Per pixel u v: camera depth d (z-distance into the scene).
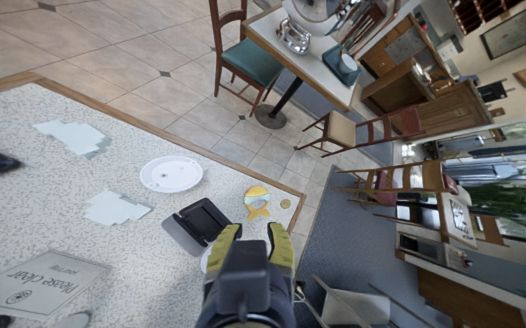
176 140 0.281
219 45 0.698
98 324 0.182
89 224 0.200
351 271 1.342
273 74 0.863
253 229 0.308
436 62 2.796
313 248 1.206
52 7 0.798
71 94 0.226
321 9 0.399
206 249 0.258
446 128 2.402
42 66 0.717
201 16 1.291
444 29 2.376
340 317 0.953
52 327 0.166
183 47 1.122
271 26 0.545
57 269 0.166
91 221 0.202
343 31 2.464
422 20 2.301
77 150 0.202
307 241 1.192
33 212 0.181
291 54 0.560
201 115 1.045
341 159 1.745
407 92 2.247
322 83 0.616
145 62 0.957
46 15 0.777
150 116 0.887
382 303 1.178
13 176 0.181
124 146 0.241
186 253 0.243
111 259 0.201
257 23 0.508
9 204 0.174
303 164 1.412
